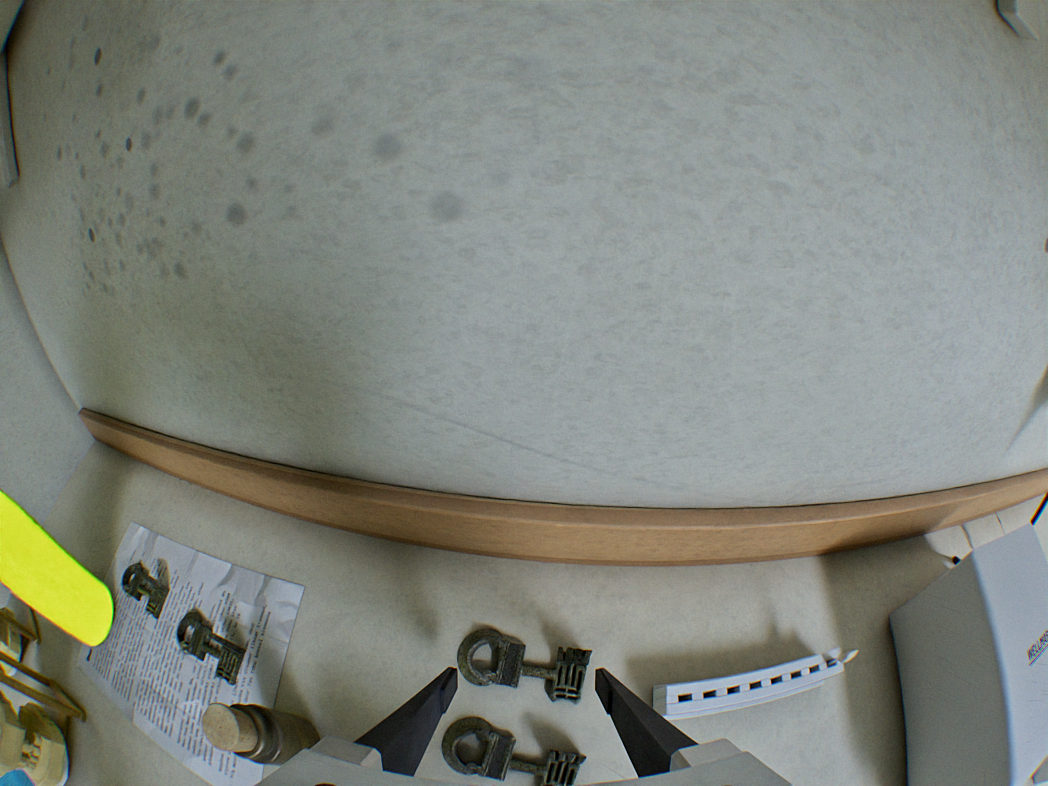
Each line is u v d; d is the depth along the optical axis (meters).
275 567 0.215
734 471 0.178
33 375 0.194
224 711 0.087
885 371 0.127
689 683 0.144
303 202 0.113
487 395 0.163
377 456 0.202
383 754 0.061
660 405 0.156
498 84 0.087
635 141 0.094
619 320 0.133
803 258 0.106
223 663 0.148
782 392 0.144
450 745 0.139
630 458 0.179
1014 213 0.055
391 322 0.144
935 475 0.168
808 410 0.148
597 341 0.140
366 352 0.156
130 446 0.253
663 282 0.122
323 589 0.208
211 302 0.145
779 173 0.090
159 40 0.055
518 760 0.133
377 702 0.157
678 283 0.121
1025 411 0.114
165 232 0.119
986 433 0.136
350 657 0.176
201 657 0.147
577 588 0.215
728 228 0.106
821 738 0.112
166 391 0.200
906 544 0.196
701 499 0.196
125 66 0.056
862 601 0.174
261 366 0.169
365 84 0.087
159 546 0.206
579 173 0.103
